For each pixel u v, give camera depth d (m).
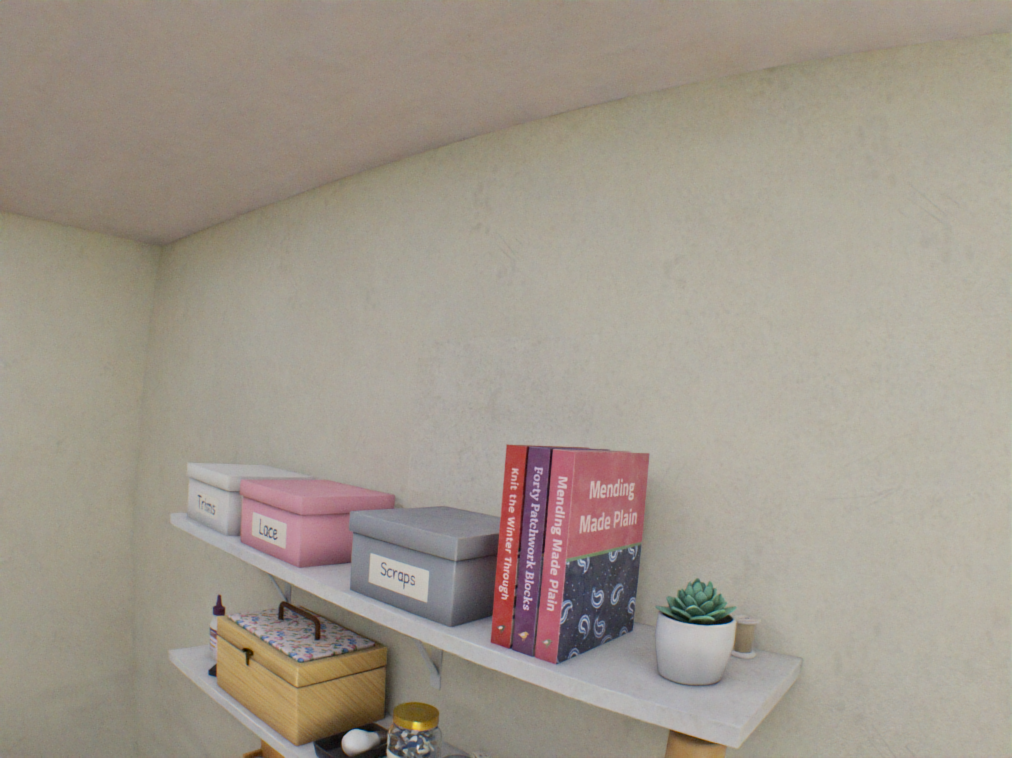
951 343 0.607
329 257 1.322
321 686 0.950
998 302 0.577
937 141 0.624
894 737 0.590
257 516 1.020
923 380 0.624
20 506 1.639
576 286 0.925
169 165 1.256
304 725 0.920
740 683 0.594
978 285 0.592
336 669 0.974
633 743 0.790
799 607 0.683
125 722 1.863
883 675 0.611
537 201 0.985
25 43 0.734
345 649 1.009
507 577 0.686
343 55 0.827
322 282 1.327
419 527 0.783
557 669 0.623
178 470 1.718
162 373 1.858
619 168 0.897
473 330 1.041
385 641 1.105
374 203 1.244
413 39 0.784
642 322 0.853
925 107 0.633
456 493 1.030
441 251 1.107
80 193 1.433
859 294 0.676
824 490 0.682
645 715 0.549
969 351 0.594
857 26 0.635
